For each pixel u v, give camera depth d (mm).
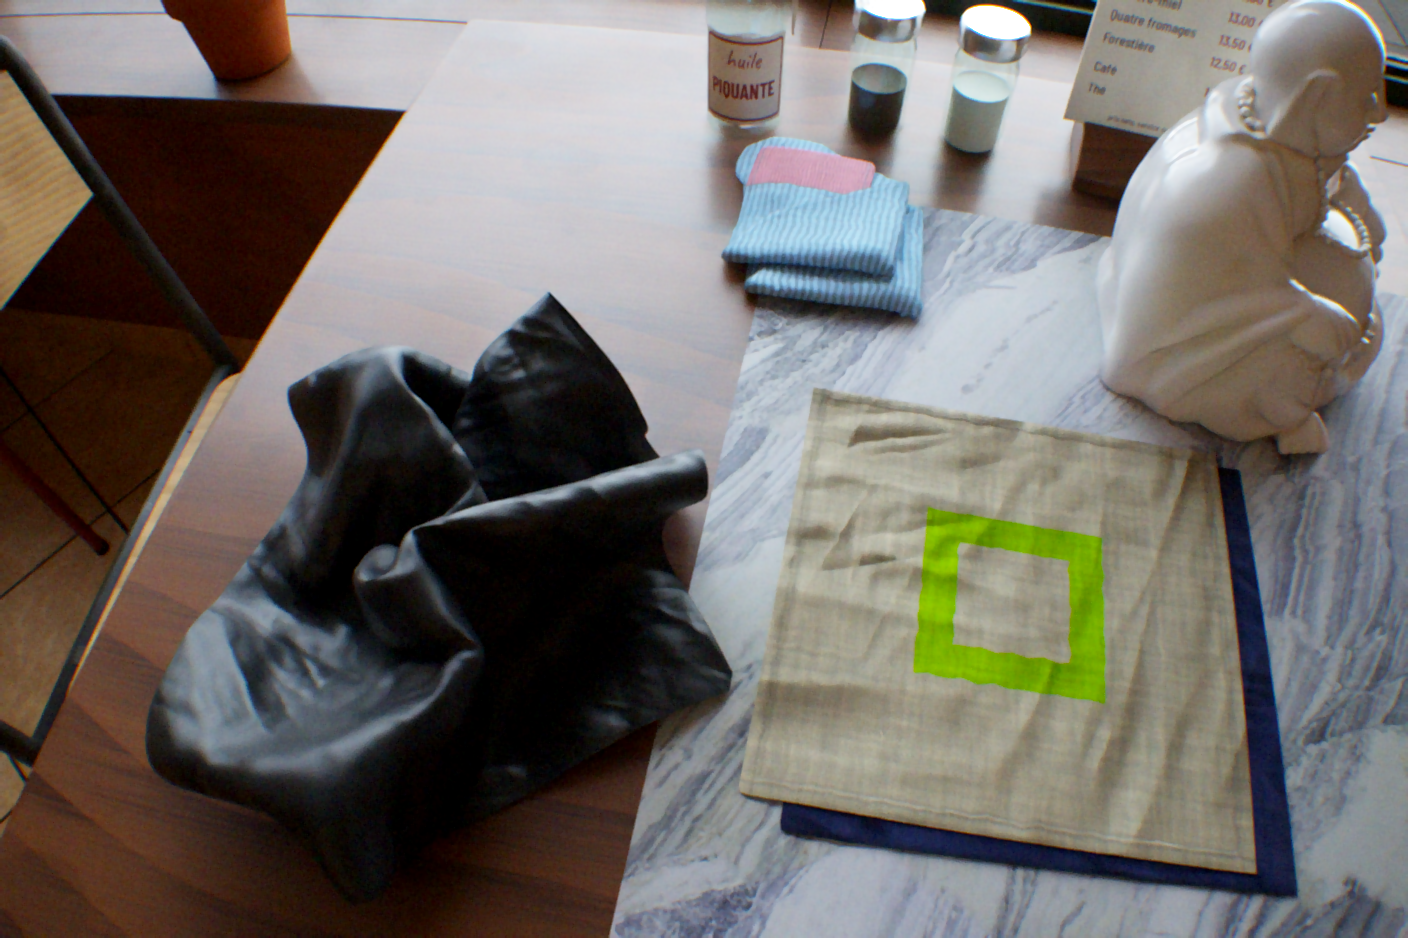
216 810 348
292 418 461
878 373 487
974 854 348
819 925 334
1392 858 347
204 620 363
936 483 445
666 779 364
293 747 307
